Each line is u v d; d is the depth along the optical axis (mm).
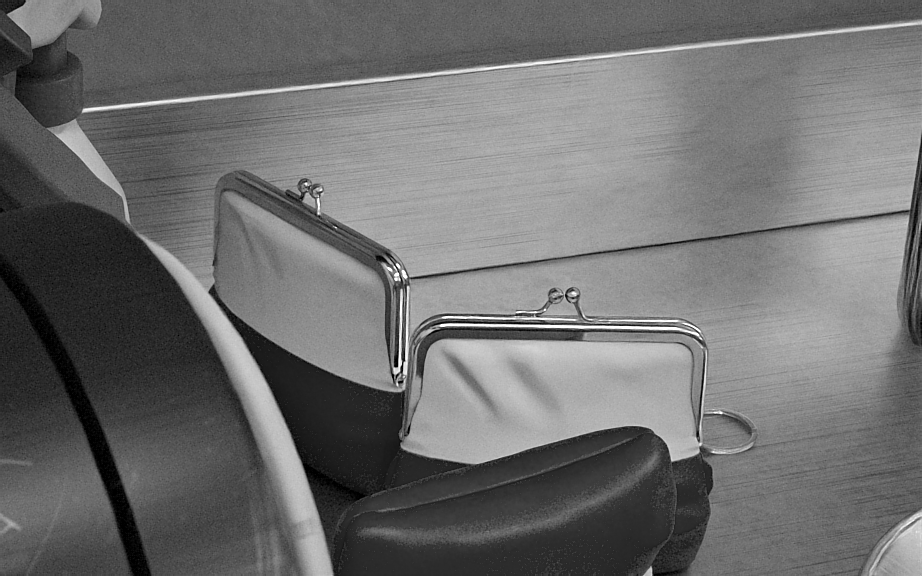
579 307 806
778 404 963
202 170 974
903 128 1096
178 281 203
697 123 1052
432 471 826
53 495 181
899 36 1070
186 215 981
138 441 185
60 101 721
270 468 193
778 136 1072
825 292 1049
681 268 1061
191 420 188
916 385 983
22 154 521
